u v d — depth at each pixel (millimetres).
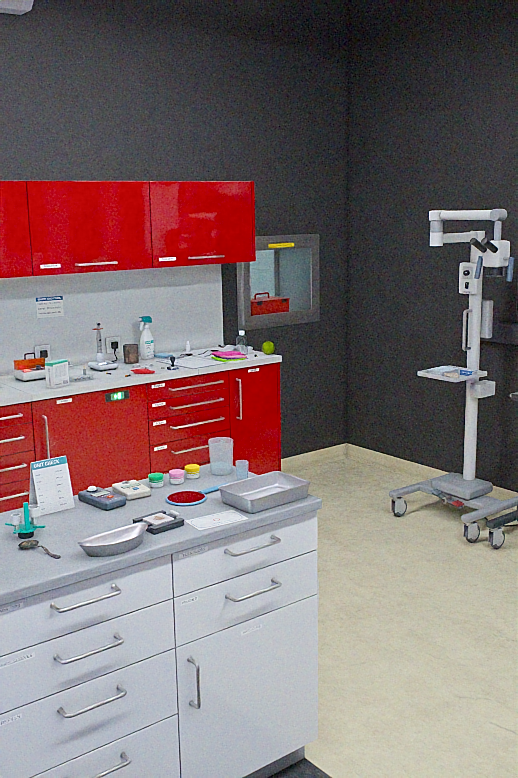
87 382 4111
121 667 2161
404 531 4585
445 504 4983
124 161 4575
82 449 4075
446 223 4988
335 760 2709
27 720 2019
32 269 4004
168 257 4437
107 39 4412
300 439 5661
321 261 5537
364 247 5535
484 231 4446
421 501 5041
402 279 5317
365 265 5551
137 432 4248
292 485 2547
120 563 2090
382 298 5473
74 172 4412
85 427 4067
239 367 4562
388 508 4935
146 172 4665
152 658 2216
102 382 4104
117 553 2106
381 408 5619
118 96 4497
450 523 4687
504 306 4753
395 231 5307
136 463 4272
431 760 2701
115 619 2128
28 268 3985
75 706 2095
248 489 2531
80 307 4539
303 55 5197
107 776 2185
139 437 4260
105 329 4649
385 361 5531
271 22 5018
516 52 4474
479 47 4646
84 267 4157
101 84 4429
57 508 2418
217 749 2403
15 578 1984
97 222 4163
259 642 2439
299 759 2711
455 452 5177
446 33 4803
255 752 2496
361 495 5164
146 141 4637
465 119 4783
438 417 5244
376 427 5681
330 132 5419
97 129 4453
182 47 4685
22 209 3925
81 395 4029
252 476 2699
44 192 3977
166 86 4661
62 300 4469
